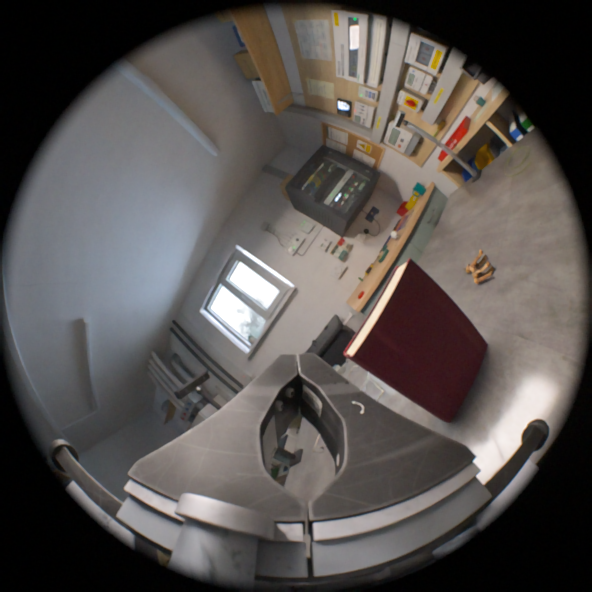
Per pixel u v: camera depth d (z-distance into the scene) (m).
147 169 0.641
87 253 0.557
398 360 0.170
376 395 0.393
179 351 1.996
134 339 1.361
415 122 0.497
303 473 0.347
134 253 0.950
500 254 0.194
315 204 1.167
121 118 0.246
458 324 0.171
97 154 0.281
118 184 0.528
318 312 1.620
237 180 1.435
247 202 1.676
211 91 0.503
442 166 0.501
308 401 0.066
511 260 0.158
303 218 1.583
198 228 1.450
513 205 0.152
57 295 0.402
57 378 0.410
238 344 1.839
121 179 0.526
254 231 1.681
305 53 0.308
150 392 2.095
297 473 0.366
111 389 1.166
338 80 0.467
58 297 0.413
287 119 1.081
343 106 0.666
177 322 1.960
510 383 0.089
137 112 0.293
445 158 0.459
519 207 0.131
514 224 0.152
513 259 0.152
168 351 2.047
